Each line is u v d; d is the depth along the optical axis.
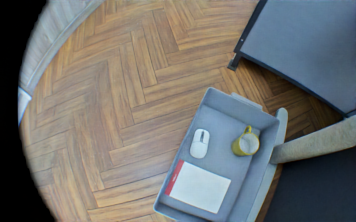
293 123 0.826
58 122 0.571
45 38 0.522
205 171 0.654
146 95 0.719
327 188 0.397
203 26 0.919
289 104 0.860
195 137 0.673
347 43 0.459
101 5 0.844
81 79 0.668
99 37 0.763
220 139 0.718
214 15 0.970
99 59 0.723
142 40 0.809
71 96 0.629
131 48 0.780
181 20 0.906
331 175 0.410
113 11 0.843
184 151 0.670
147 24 0.851
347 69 0.548
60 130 0.563
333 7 0.383
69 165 0.527
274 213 0.571
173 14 0.911
